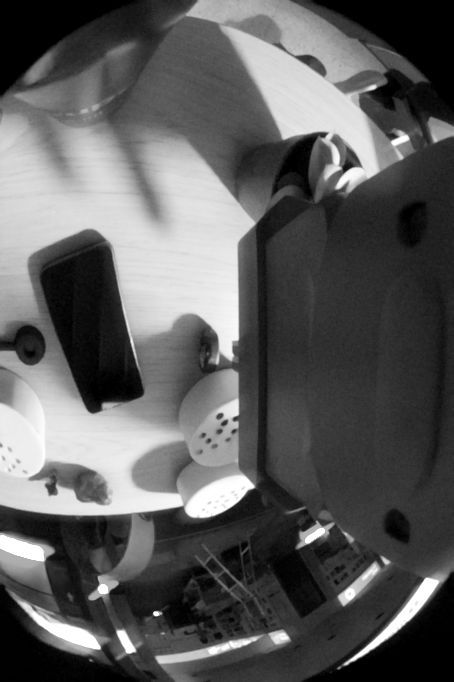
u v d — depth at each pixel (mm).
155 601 4863
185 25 124
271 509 3414
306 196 180
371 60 902
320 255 70
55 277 197
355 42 786
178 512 2412
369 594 3712
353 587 5026
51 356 236
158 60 143
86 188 182
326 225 67
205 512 421
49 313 208
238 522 3176
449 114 137
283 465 89
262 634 4896
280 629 4324
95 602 1150
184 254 250
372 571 5442
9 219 156
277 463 93
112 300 231
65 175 167
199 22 125
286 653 2816
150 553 1280
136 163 191
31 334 207
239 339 124
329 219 67
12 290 187
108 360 256
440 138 231
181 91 170
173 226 232
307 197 182
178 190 218
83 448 307
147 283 248
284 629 4205
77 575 1281
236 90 185
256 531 3738
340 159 166
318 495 68
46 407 257
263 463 102
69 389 262
